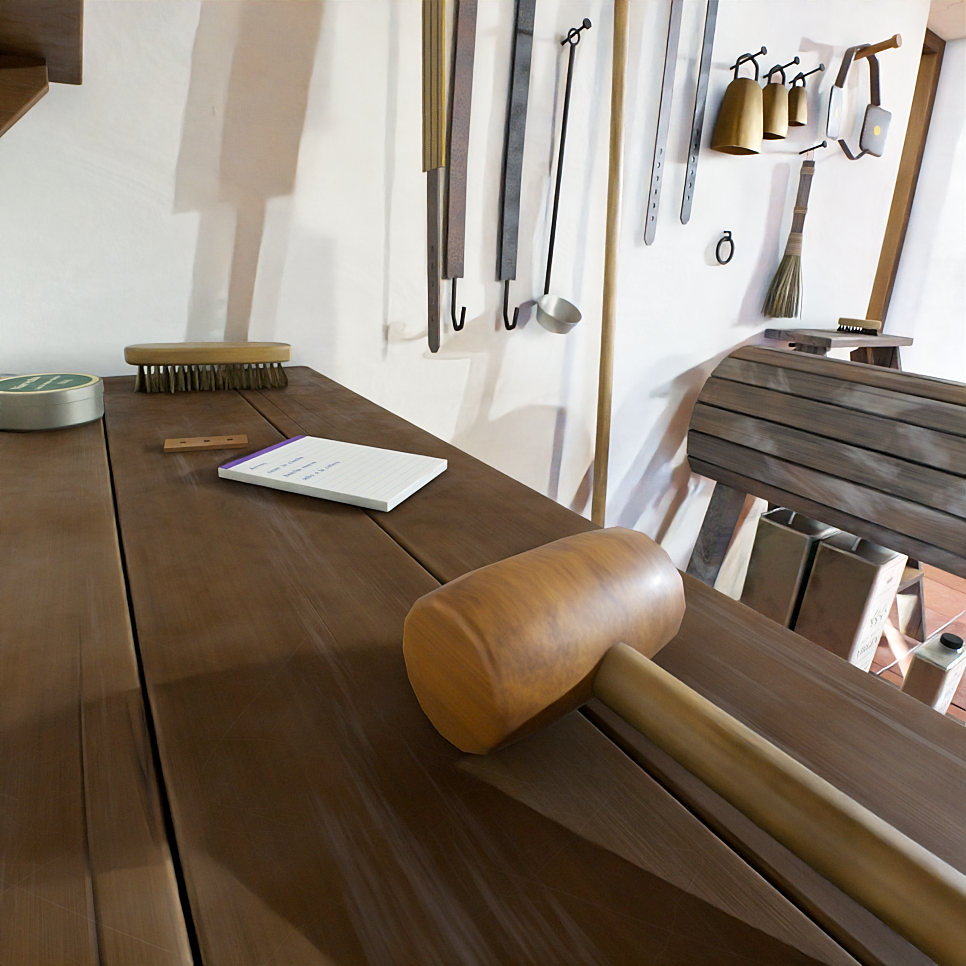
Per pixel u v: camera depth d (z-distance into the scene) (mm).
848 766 220
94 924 150
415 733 227
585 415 1311
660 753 223
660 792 206
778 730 237
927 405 913
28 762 198
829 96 1420
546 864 178
